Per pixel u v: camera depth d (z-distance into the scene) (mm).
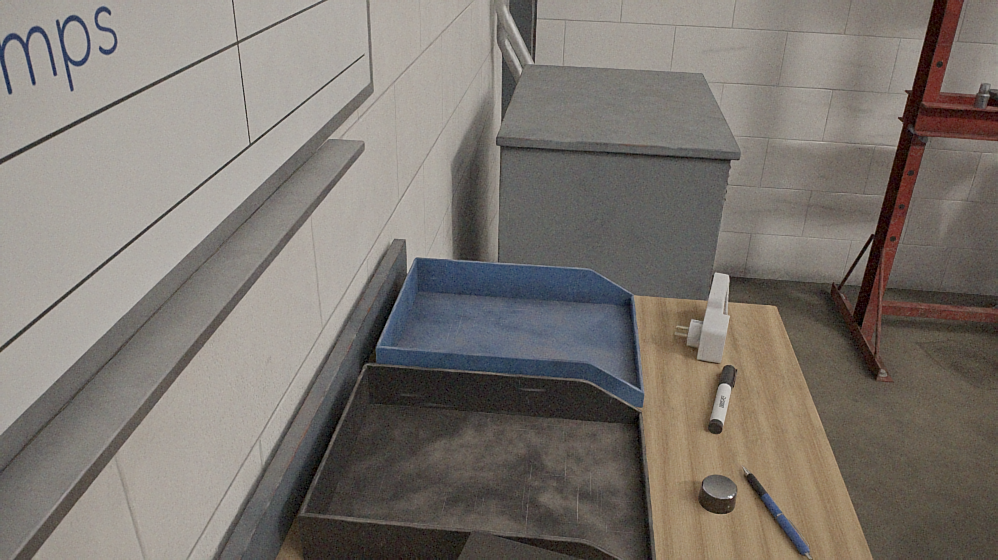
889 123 2912
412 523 719
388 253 1196
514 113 1834
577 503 826
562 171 1708
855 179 3027
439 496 831
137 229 494
